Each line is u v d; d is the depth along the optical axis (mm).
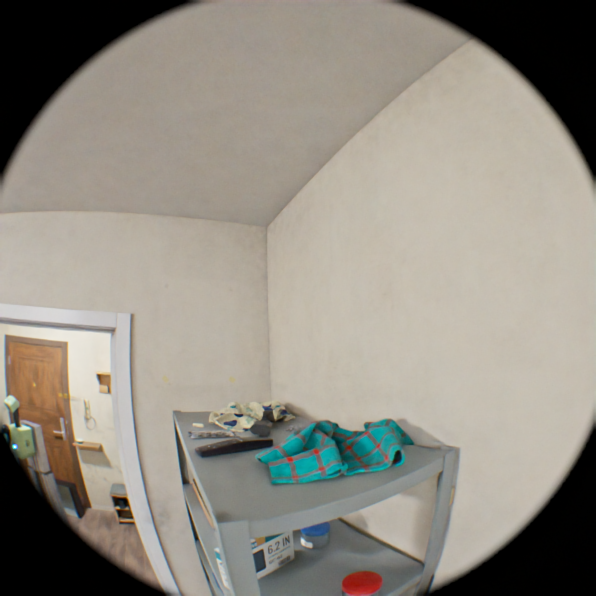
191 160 816
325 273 871
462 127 419
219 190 1014
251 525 243
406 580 318
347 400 733
